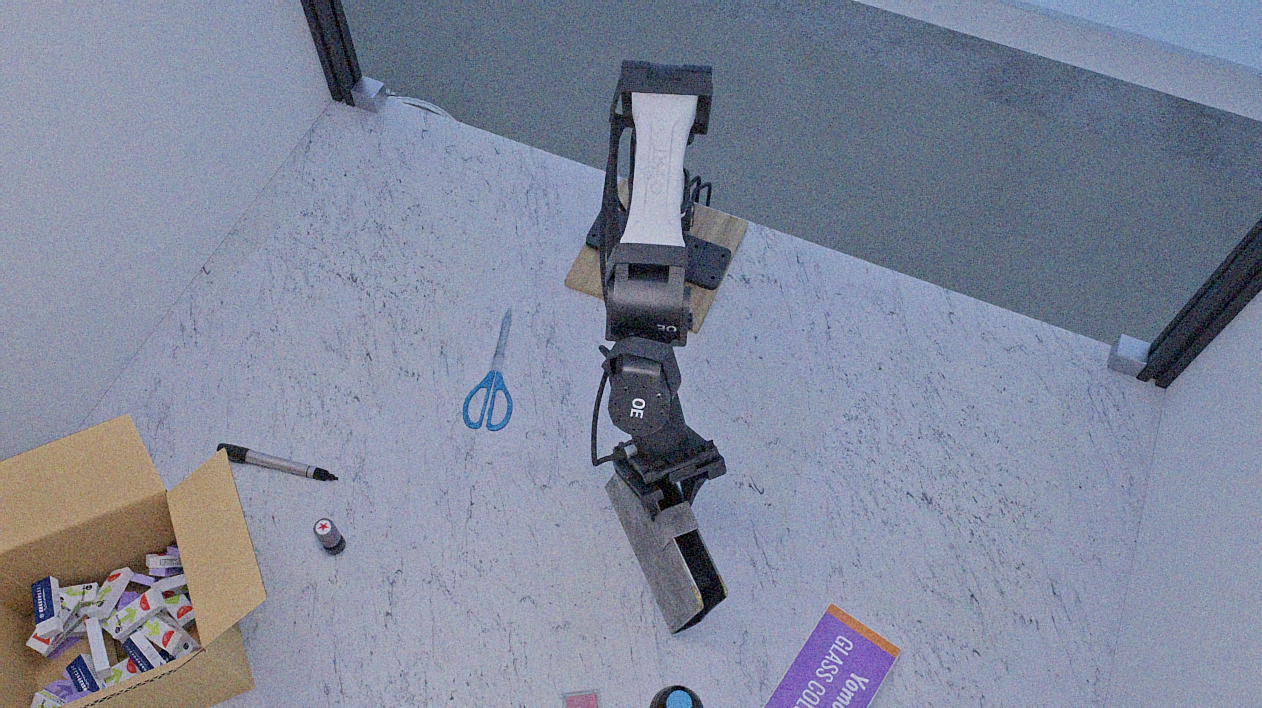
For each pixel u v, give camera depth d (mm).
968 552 1267
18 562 1116
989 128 2662
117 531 1148
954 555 1265
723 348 1410
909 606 1233
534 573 1251
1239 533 997
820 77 2748
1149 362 1355
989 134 2651
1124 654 1173
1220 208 2536
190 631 1206
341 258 1482
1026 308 2386
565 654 1203
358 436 1342
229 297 1448
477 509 1292
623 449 1053
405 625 1219
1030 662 1200
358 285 1459
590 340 1416
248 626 1217
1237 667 901
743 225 1495
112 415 1355
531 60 2775
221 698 1163
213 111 1374
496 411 1361
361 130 1604
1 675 1100
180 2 1245
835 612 1207
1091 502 1300
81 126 1168
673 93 1017
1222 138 2730
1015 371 1395
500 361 1395
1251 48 275
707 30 2835
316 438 1340
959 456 1331
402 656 1201
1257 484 998
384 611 1227
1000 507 1297
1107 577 1252
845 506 1296
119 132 1227
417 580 1246
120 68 1192
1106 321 2370
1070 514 1292
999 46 2896
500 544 1270
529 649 1206
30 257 1166
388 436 1342
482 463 1324
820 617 1204
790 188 2559
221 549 1061
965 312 1441
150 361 1396
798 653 1183
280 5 1427
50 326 1233
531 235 1504
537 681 1188
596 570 1254
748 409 1364
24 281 1170
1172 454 1263
